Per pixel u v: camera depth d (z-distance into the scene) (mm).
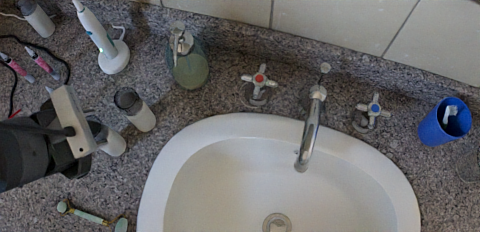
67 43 763
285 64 736
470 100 642
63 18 782
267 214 783
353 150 673
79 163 505
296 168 606
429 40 551
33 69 748
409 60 625
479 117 692
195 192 773
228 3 623
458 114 628
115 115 713
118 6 687
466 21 475
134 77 735
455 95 644
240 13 643
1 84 740
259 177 800
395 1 495
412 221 633
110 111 716
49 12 778
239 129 689
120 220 639
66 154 491
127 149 693
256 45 695
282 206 787
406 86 675
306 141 590
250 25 666
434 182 662
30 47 764
